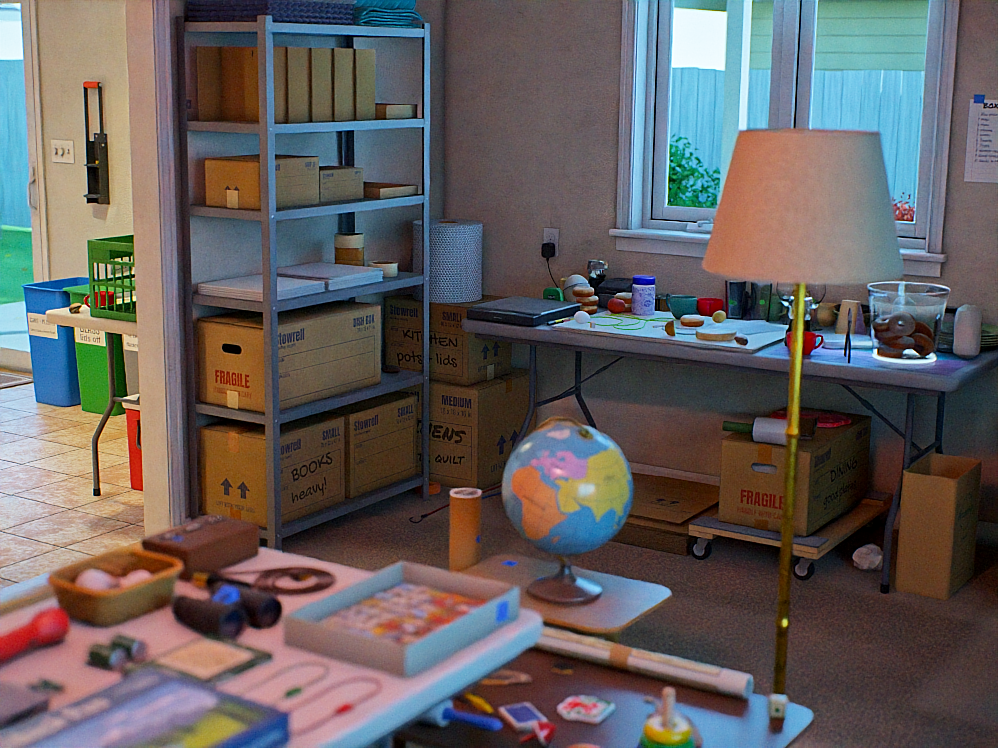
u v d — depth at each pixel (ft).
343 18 16.837
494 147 20.476
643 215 19.743
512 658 8.354
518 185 20.370
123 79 24.000
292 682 7.510
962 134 17.092
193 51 16.633
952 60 16.964
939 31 17.407
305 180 16.814
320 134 18.631
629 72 19.171
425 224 18.470
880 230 9.588
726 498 16.798
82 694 7.338
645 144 19.558
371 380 18.109
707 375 19.318
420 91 20.277
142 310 16.875
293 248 18.459
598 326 17.520
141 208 16.620
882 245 9.593
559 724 9.526
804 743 12.447
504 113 20.302
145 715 6.690
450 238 19.447
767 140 9.570
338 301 18.309
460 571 12.260
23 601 15.476
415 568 8.772
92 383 23.584
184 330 17.038
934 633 14.906
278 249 18.227
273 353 16.364
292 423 17.403
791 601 15.749
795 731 9.467
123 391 23.577
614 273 19.801
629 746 9.230
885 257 9.608
